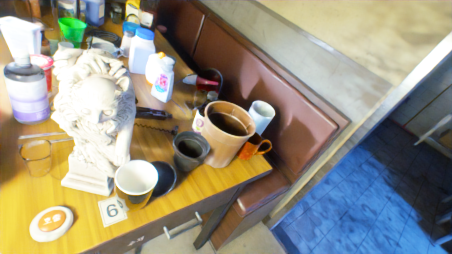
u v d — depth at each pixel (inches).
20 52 18.22
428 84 159.88
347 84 37.50
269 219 54.27
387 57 32.89
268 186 42.42
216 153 24.93
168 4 73.56
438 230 83.30
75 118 13.34
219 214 36.99
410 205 89.19
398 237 71.61
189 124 31.11
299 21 42.94
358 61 35.90
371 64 34.55
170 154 25.65
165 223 21.77
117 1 89.07
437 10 28.46
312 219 63.39
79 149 17.12
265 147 50.37
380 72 33.78
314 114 38.96
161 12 77.95
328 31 38.99
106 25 45.01
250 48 50.40
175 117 31.10
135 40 33.30
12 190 16.96
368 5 33.98
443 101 155.11
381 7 32.78
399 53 31.77
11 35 23.07
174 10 71.06
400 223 77.65
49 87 24.43
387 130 151.44
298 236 57.08
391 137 143.57
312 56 41.66
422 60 30.01
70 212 16.85
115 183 16.61
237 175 27.16
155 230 21.49
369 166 101.33
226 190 25.09
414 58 30.60
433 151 154.52
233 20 56.40
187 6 65.18
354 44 36.07
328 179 81.33
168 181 21.58
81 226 16.81
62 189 18.29
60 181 18.71
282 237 54.96
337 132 37.64
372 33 33.99
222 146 24.07
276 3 46.38
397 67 32.12
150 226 19.52
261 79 47.18
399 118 174.89
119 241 17.92
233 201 35.60
